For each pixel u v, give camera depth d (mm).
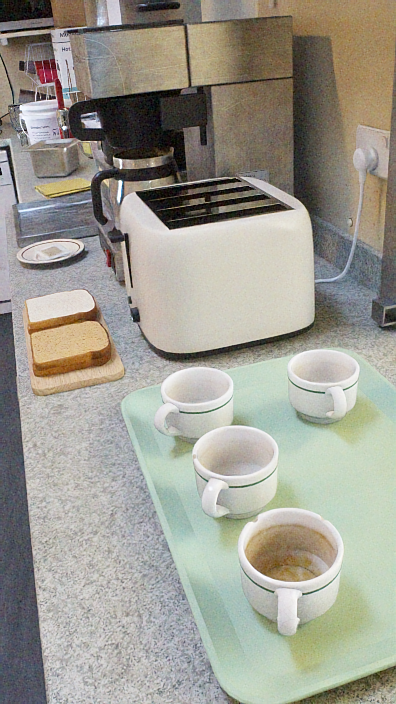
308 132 1197
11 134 3030
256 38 1026
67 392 842
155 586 543
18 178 2092
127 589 542
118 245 1150
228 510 583
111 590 542
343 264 1133
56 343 894
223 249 824
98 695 455
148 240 832
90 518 624
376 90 947
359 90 992
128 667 475
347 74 1016
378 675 452
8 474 2119
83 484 671
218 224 826
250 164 1124
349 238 1096
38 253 1311
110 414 787
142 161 1114
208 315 858
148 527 607
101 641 497
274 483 593
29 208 1682
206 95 1073
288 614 438
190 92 1161
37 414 800
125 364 898
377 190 1006
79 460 709
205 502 555
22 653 1497
